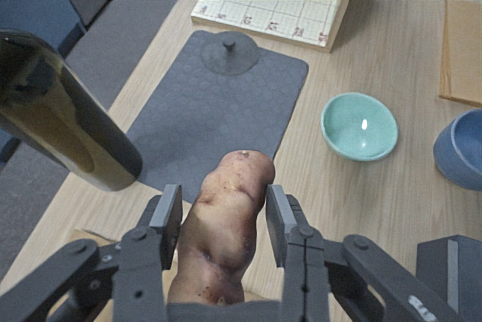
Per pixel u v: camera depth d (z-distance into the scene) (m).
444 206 0.369
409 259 0.341
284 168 0.392
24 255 0.343
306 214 0.364
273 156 0.394
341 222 0.360
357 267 0.088
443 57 0.472
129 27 1.749
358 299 0.096
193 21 0.517
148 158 0.393
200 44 0.485
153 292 0.067
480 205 0.370
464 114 0.349
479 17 0.496
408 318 0.071
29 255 0.343
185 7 0.533
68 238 0.351
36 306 0.068
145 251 0.088
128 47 1.677
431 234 0.354
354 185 0.381
